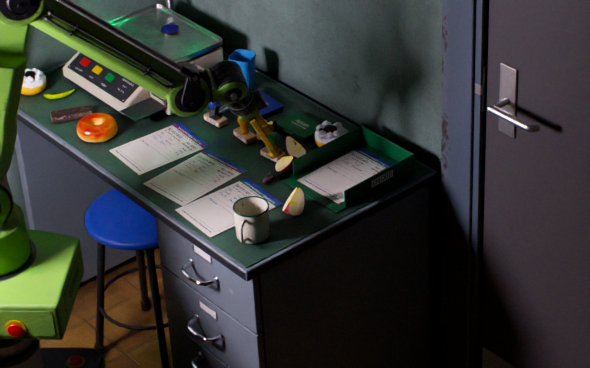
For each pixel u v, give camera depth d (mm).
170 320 3947
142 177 3820
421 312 4005
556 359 3752
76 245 3609
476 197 3719
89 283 4695
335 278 3714
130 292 4650
